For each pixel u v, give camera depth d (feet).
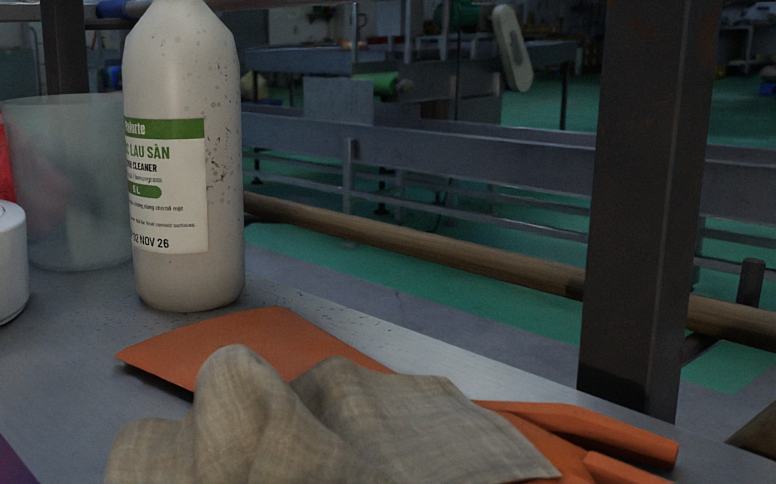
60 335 1.582
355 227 2.312
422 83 11.794
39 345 1.533
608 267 1.350
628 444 1.049
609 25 1.281
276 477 0.899
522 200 10.383
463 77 12.311
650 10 1.226
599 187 1.340
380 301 9.205
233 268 1.701
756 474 1.027
